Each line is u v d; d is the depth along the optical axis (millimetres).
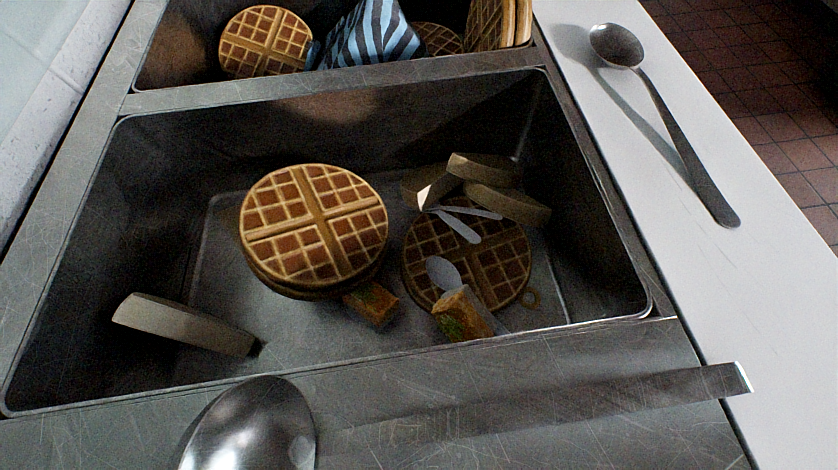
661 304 266
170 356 404
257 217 372
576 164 356
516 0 425
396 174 542
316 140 458
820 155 1384
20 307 277
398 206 513
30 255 300
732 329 255
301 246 371
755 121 1481
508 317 430
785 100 1537
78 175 342
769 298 266
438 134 483
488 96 433
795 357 245
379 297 406
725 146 339
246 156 465
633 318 261
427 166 511
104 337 327
